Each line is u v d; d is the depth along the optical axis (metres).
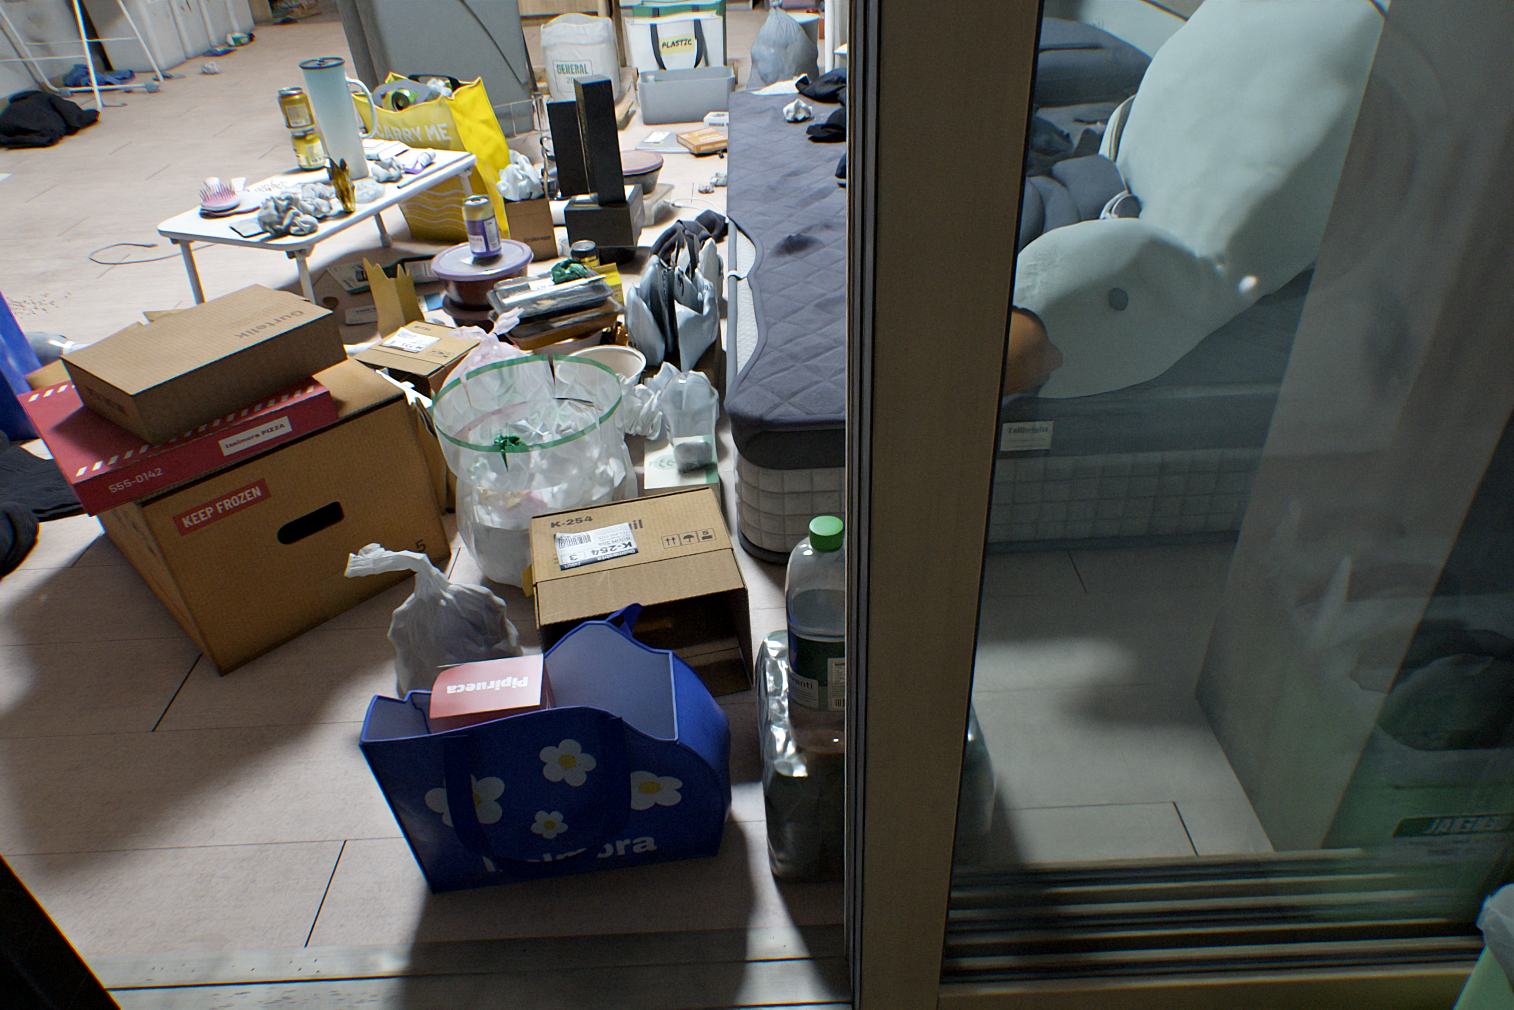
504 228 2.707
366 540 1.466
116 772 1.252
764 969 0.994
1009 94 0.432
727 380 1.491
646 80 3.793
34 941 0.315
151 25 4.933
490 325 2.158
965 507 0.557
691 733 1.022
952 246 0.471
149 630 1.474
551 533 1.324
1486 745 0.838
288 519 1.366
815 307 1.639
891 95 0.432
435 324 2.071
